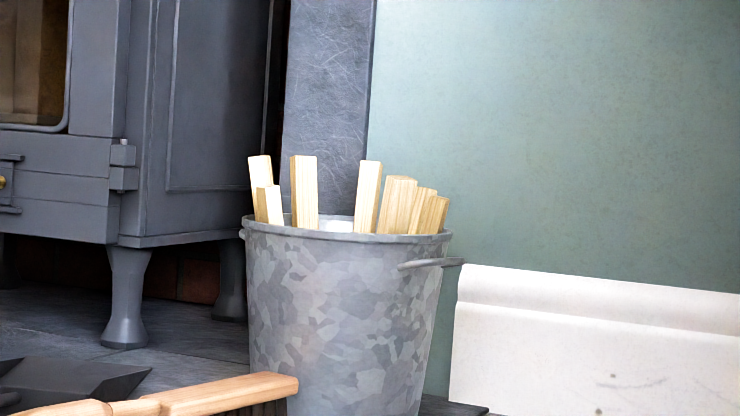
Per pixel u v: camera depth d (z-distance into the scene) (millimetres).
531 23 1118
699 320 1050
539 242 1121
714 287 1058
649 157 1077
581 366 1090
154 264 1683
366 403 990
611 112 1090
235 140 1440
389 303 981
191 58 1328
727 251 1052
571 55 1103
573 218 1107
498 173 1135
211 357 1276
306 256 970
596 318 1089
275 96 1530
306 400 988
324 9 1190
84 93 1252
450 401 1142
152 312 1552
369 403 991
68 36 1257
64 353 1246
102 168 1245
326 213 1196
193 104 1341
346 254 963
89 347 1288
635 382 1071
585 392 1089
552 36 1110
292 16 1205
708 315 1046
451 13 1150
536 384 1108
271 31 1494
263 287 1002
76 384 1014
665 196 1072
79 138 1256
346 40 1182
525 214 1126
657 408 1064
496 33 1132
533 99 1119
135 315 1303
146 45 1249
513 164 1129
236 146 1444
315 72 1197
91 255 1727
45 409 769
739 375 1034
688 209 1065
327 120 1193
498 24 1131
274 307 994
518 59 1124
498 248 1138
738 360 1034
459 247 1154
